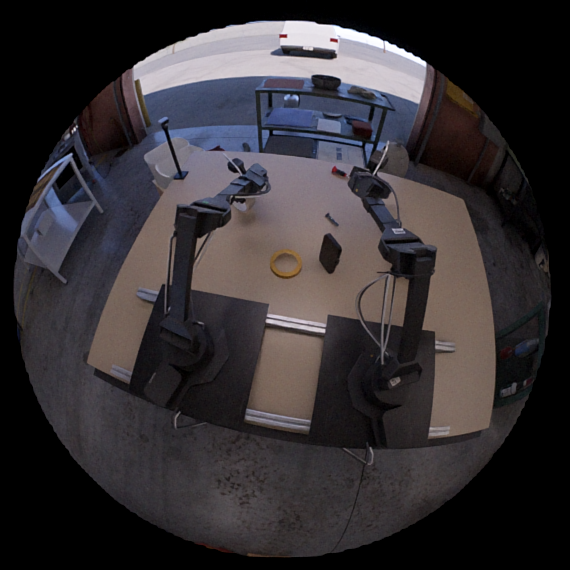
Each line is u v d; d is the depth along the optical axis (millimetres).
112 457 1111
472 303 795
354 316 776
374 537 834
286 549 848
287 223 940
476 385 652
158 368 608
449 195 1072
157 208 989
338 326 724
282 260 865
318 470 1183
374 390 564
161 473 1122
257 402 660
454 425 597
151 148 2587
